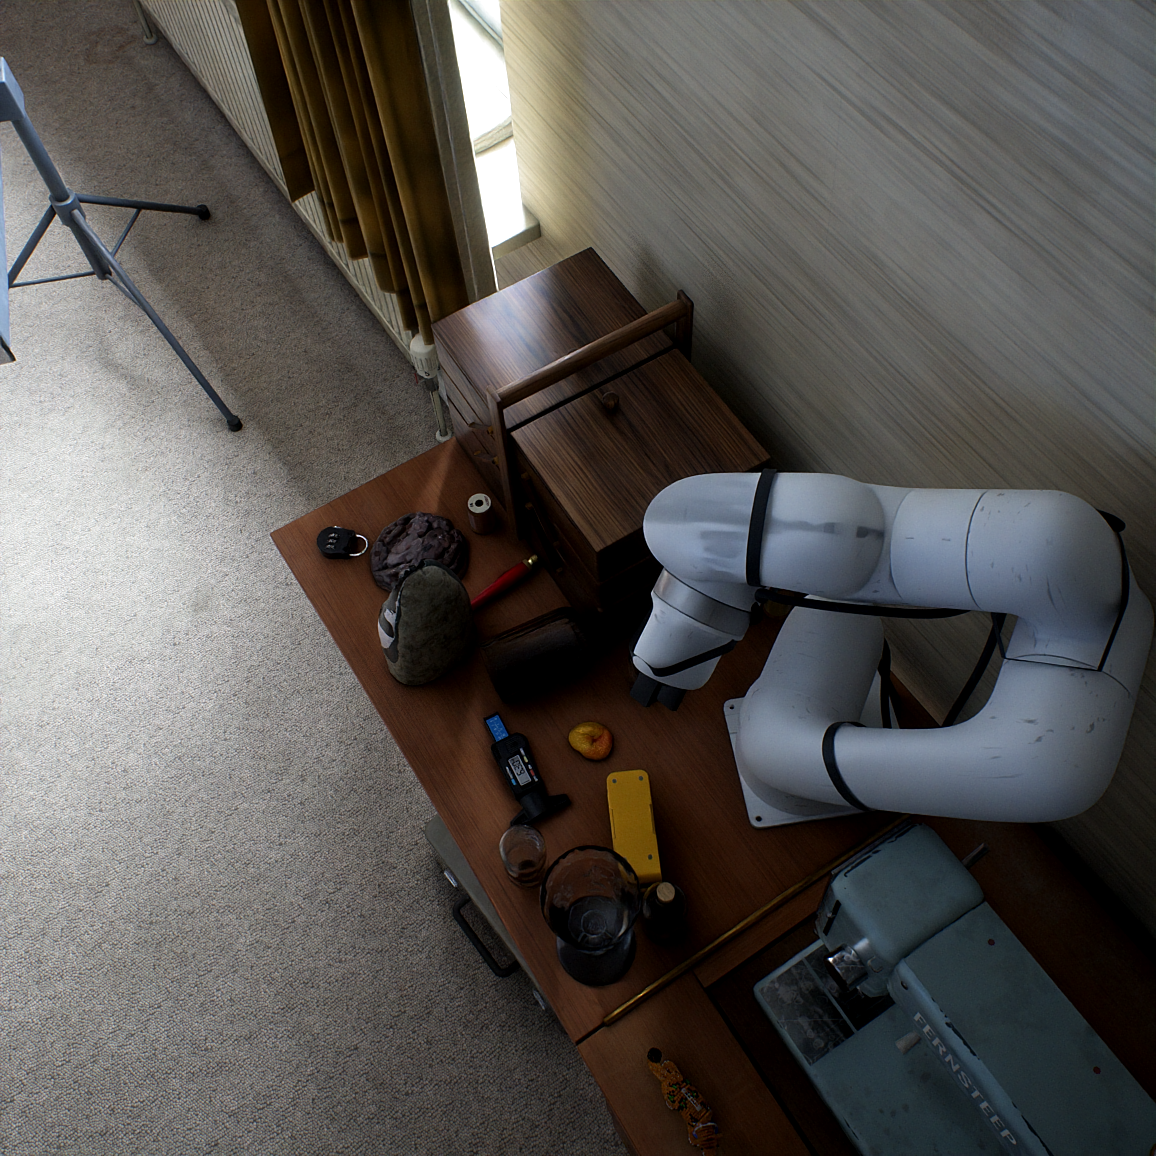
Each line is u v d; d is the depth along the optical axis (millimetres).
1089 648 800
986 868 1144
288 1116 1779
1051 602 774
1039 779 773
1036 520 766
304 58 1357
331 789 2019
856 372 1063
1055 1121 803
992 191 815
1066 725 775
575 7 1186
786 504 821
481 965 1866
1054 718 778
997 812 807
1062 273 796
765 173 1035
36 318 2572
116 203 2383
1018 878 1138
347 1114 1775
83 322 2561
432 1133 1757
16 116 2067
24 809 2032
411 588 1147
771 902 1132
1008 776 782
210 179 2758
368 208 1465
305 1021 1841
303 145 1635
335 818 1994
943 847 893
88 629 2195
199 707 2107
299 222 2681
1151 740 966
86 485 2353
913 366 986
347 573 1339
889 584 828
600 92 1224
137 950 1907
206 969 1887
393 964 1874
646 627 941
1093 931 1113
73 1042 1847
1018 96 758
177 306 2573
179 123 2852
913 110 843
